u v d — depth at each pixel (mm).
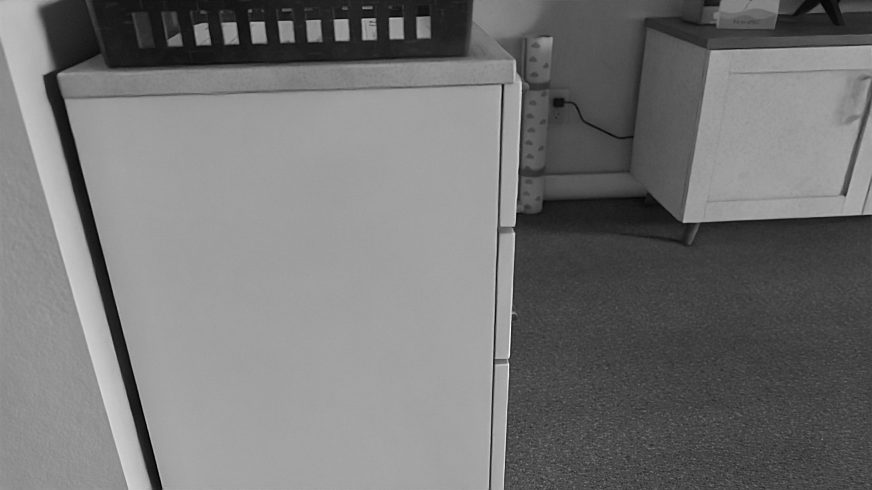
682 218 1743
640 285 1638
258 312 685
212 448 757
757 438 1149
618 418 1201
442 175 635
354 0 572
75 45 640
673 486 1055
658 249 1815
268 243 653
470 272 682
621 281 1657
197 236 644
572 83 1998
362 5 574
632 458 1111
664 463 1100
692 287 1624
